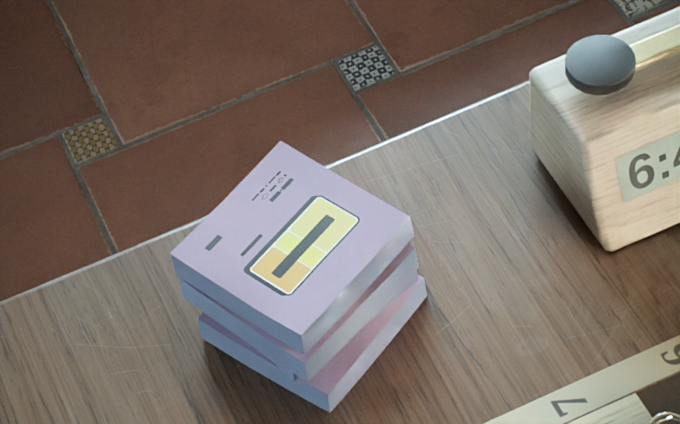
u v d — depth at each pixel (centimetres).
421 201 82.3
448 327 77.6
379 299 74.0
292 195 74.8
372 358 76.6
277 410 75.9
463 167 83.3
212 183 181.3
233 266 72.9
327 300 71.1
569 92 77.4
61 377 78.3
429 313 78.2
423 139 84.7
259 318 71.9
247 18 196.1
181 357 78.2
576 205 79.7
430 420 74.7
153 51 194.5
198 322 77.6
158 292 80.7
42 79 193.7
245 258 73.0
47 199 182.5
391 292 74.6
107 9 199.6
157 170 183.4
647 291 77.6
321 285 71.6
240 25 195.5
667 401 73.9
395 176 83.5
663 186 78.2
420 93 185.9
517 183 82.3
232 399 76.5
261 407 76.1
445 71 187.5
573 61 76.5
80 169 184.7
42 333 80.0
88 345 79.3
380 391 75.9
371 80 187.9
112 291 81.0
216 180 181.5
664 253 78.8
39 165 185.7
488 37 190.1
